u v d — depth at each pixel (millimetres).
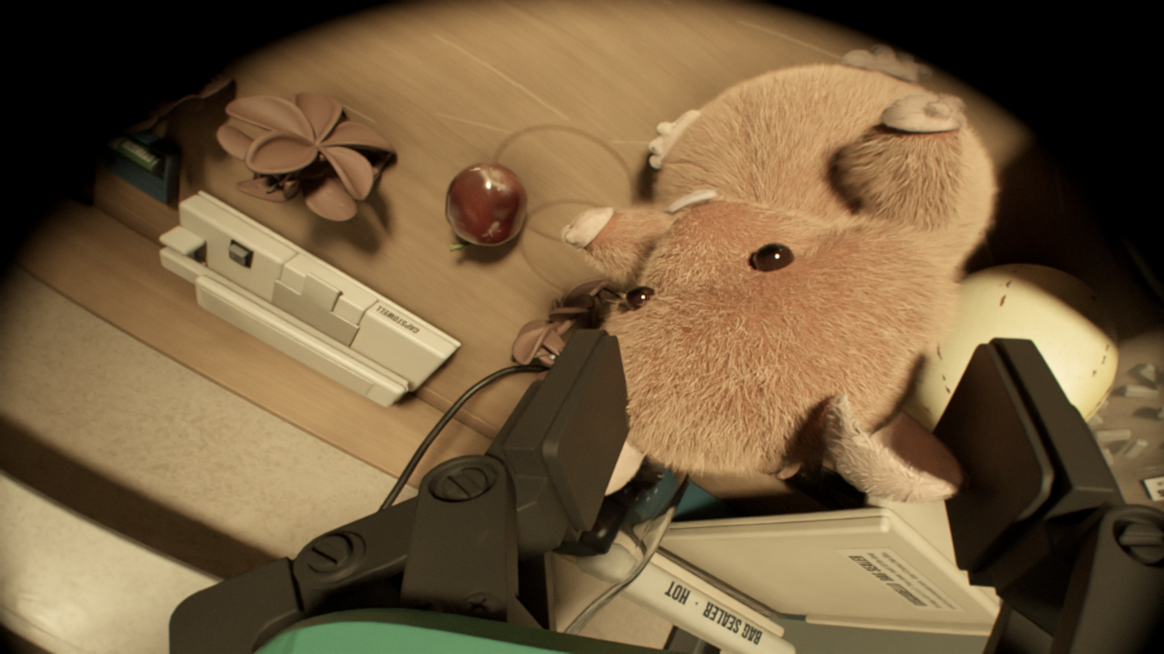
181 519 385
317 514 443
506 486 69
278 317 331
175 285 389
